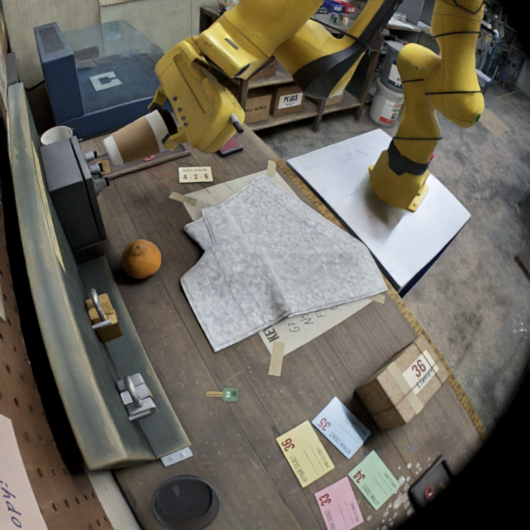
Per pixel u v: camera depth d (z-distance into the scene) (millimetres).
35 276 274
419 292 1546
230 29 383
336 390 463
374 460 366
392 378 393
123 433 222
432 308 1469
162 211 725
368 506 312
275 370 496
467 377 1155
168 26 1945
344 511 314
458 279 1572
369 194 779
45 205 354
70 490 174
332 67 403
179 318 564
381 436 394
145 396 350
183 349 527
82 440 186
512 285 1478
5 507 90
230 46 370
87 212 533
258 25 372
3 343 209
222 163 828
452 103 484
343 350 510
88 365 226
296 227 688
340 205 753
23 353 246
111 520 252
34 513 108
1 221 342
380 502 310
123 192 763
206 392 475
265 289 575
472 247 1726
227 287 582
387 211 740
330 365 494
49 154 526
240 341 534
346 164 854
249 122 2238
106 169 802
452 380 432
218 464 397
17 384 198
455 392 414
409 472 335
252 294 581
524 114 3580
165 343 534
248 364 507
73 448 241
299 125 2560
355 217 728
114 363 491
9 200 426
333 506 325
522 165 2447
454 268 1628
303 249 651
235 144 855
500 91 4078
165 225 700
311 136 2465
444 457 325
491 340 1260
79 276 541
